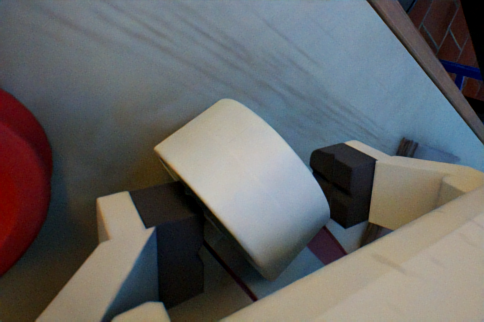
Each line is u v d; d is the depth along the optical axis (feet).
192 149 0.190
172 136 0.208
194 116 0.293
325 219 0.222
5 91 0.198
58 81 0.218
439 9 5.823
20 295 0.236
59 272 0.250
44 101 0.216
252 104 0.334
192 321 0.353
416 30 0.514
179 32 0.265
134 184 0.271
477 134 0.857
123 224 0.185
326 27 0.377
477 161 0.915
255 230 0.181
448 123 0.698
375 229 0.556
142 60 0.251
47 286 0.247
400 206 0.301
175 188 0.227
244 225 0.178
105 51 0.232
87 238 0.257
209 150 0.189
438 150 0.652
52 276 0.247
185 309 0.342
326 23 0.375
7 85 0.202
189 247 0.204
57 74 0.217
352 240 0.547
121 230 0.181
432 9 5.656
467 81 7.592
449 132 0.715
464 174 0.280
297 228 0.199
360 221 0.309
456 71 5.363
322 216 0.215
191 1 0.265
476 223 0.165
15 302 0.235
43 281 0.244
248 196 0.182
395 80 0.508
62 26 0.212
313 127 0.406
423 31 5.640
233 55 0.304
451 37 6.438
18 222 0.186
